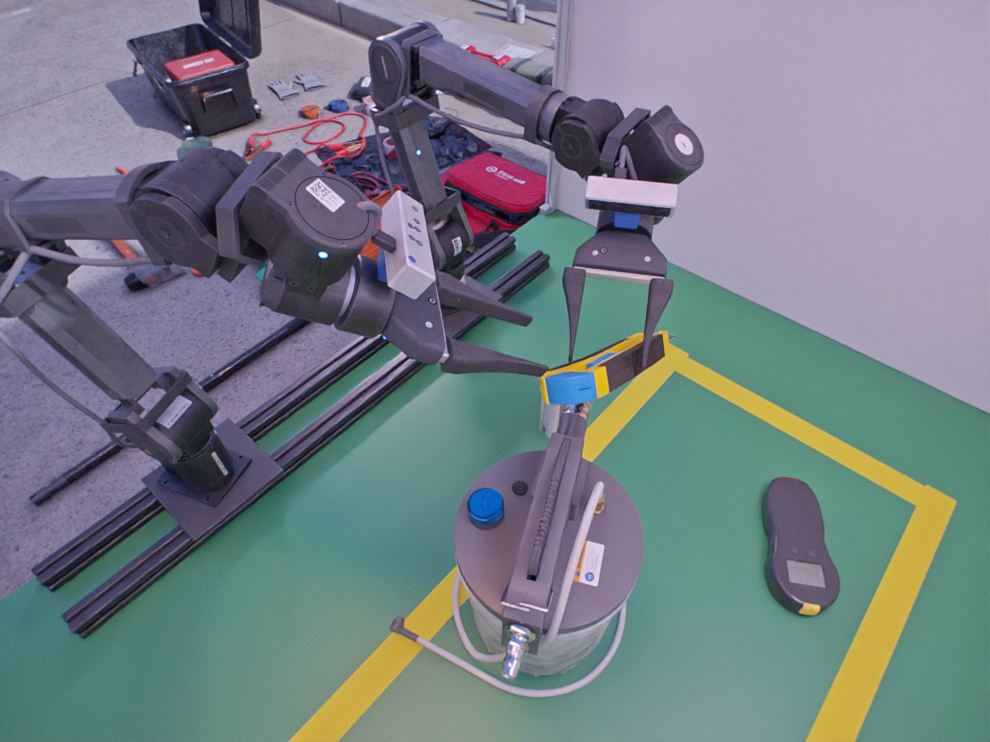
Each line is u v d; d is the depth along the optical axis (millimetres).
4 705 670
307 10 4451
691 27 896
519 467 632
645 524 815
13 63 3892
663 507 832
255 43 3069
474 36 3742
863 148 838
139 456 1919
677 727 657
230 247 388
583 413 618
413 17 3955
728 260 1092
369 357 1013
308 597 749
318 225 370
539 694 671
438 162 3073
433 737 650
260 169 394
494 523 580
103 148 3185
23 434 1974
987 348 884
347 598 749
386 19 3952
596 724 658
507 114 695
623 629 719
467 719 661
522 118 685
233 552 788
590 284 1140
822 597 720
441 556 785
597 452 891
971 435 912
